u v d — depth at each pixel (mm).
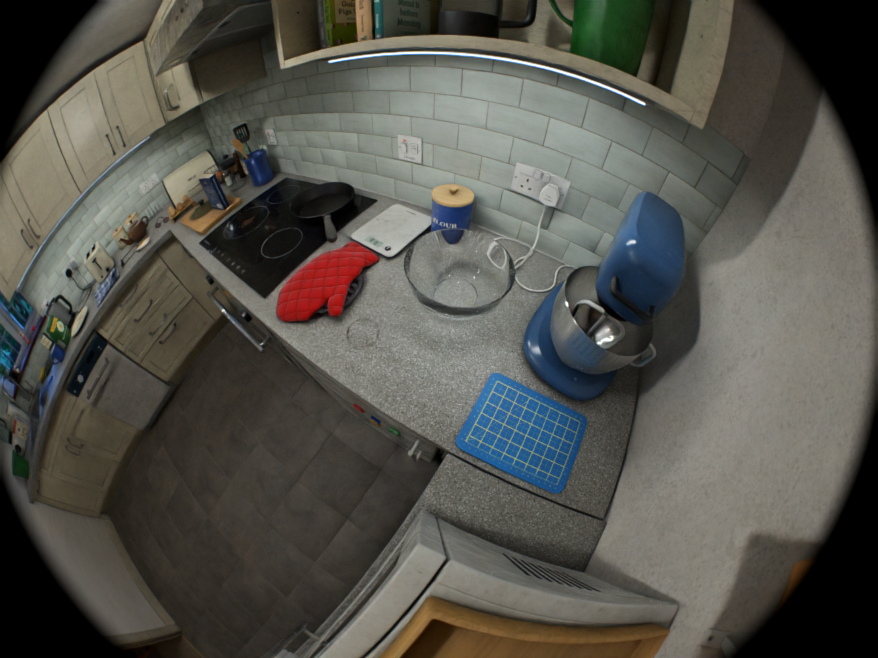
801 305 93
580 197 558
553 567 269
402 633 104
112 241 829
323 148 872
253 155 971
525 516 372
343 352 559
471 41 201
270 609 628
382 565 297
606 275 322
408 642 88
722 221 320
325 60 350
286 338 575
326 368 537
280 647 112
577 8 144
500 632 92
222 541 822
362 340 577
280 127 869
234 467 1103
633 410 474
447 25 231
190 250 786
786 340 118
